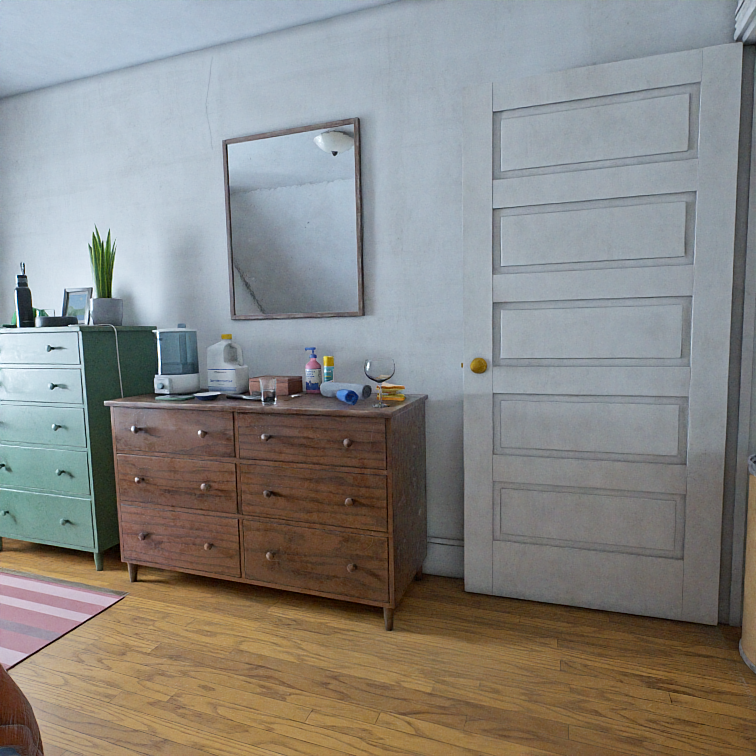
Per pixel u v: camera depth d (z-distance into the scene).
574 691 1.560
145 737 1.417
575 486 1.978
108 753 1.366
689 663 1.677
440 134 2.129
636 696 1.534
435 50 2.103
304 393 2.291
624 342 1.871
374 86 2.202
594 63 1.915
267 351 2.508
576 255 1.891
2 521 2.576
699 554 1.860
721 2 1.767
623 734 1.394
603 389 1.904
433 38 2.101
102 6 2.129
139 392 2.592
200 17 2.218
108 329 2.398
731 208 1.727
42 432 2.419
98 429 2.368
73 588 2.242
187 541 2.143
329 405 1.938
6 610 2.075
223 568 2.093
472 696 1.548
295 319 2.439
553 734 1.399
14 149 2.940
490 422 2.042
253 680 1.639
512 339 1.990
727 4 1.762
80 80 2.732
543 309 1.945
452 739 1.389
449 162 2.128
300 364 2.454
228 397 2.174
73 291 2.707
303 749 1.366
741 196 1.750
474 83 2.064
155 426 2.141
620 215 1.834
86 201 2.799
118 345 2.467
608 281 1.863
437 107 2.122
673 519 1.879
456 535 2.275
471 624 1.921
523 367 1.983
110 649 1.815
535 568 2.045
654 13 1.836
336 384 2.139
